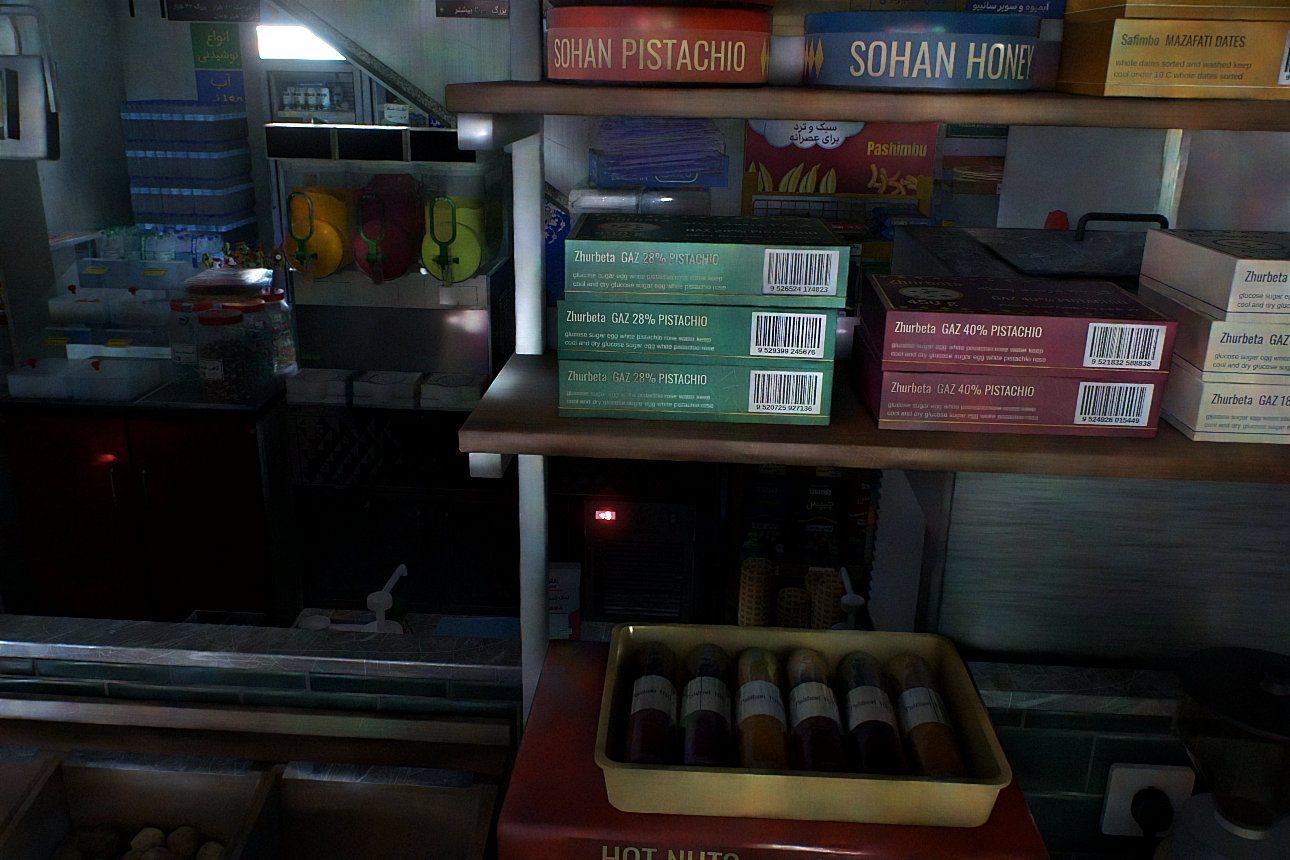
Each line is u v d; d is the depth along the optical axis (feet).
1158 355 2.516
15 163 10.303
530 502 3.397
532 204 3.094
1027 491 3.732
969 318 2.527
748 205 11.333
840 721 2.876
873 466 2.526
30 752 3.618
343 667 3.752
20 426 10.083
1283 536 3.727
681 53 2.365
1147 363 2.525
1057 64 2.941
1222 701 3.038
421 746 3.725
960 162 11.512
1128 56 2.370
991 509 3.762
